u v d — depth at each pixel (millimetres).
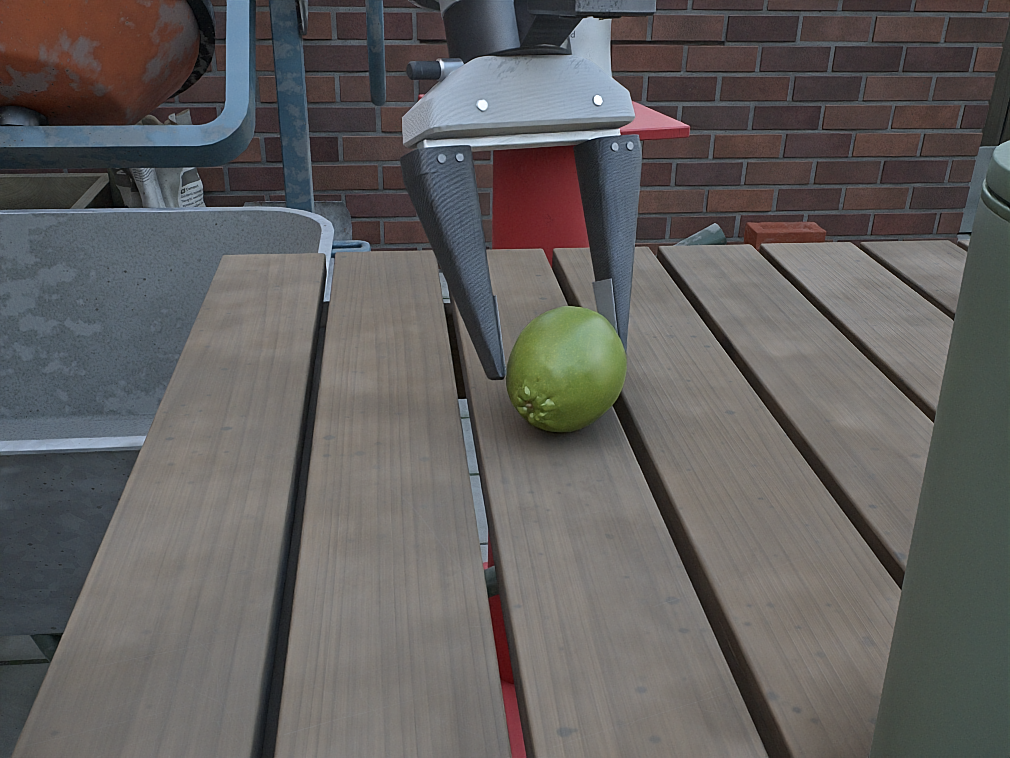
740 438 510
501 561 414
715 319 651
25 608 902
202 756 319
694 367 584
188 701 340
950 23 2639
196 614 380
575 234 1063
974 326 227
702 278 718
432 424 517
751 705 360
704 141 2709
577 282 706
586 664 360
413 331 623
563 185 1030
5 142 1263
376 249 2744
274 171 2617
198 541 422
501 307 662
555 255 761
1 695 1327
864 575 409
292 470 475
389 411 528
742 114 2687
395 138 2612
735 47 2603
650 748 325
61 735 325
